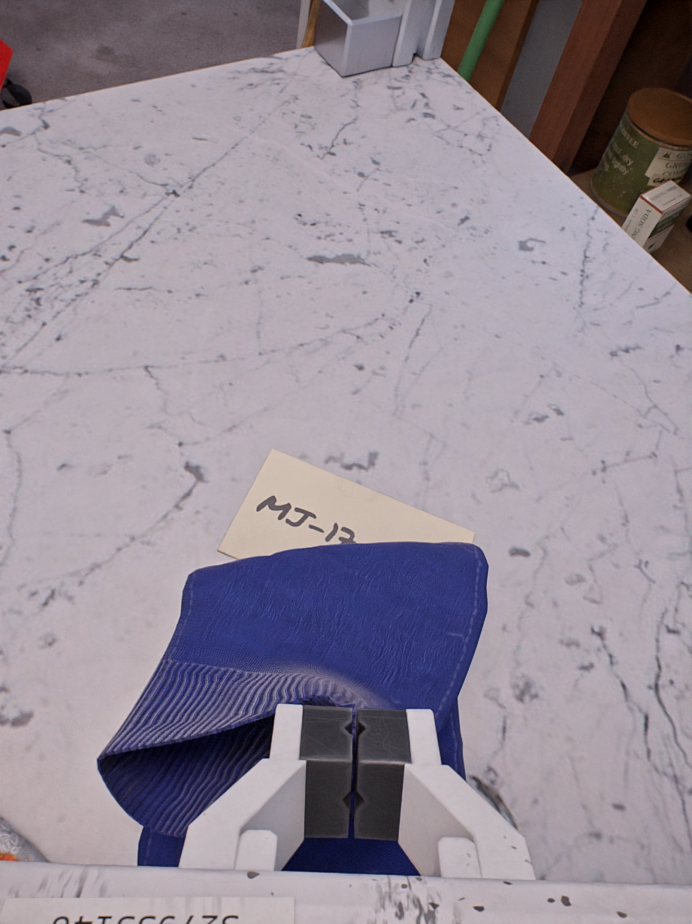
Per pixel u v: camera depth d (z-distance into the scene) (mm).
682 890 103
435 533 242
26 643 206
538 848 198
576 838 201
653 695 225
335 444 256
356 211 319
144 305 275
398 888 102
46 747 194
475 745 210
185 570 224
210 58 1904
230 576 211
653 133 1347
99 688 203
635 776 212
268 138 336
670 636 237
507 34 1244
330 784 137
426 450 260
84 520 228
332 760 136
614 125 1766
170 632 214
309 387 267
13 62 1780
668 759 216
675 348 305
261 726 194
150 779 177
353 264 302
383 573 218
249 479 244
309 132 343
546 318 303
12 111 321
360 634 209
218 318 277
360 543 224
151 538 228
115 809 188
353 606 213
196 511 235
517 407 276
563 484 261
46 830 184
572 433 274
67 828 185
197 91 347
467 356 286
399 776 137
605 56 1184
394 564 219
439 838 128
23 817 185
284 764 134
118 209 299
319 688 169
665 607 242
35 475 233
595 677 226
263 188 318
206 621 204
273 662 195
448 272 308
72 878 101
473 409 273
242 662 195
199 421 252
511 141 363
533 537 248
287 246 302
